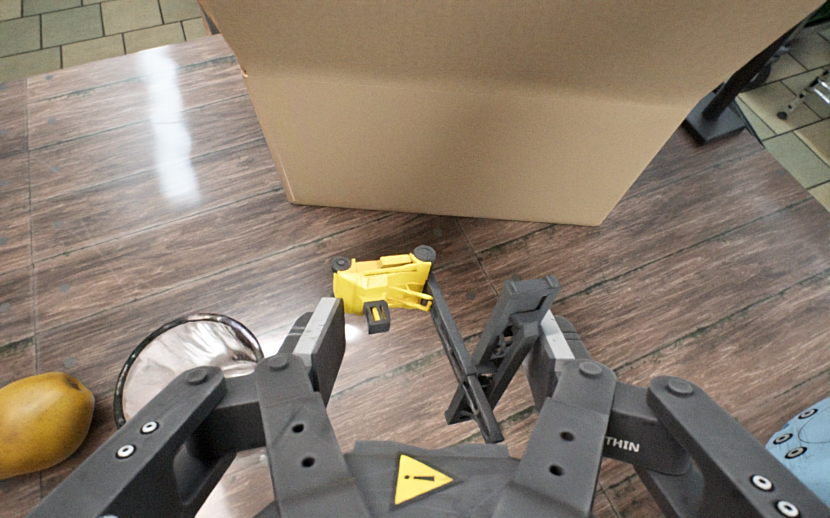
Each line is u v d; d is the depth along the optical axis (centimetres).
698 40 23.6
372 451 8.8
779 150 143.9
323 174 39.4
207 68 53.0
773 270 42.7
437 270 41.5
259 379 10.7
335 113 32.7
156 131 48.2
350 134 34.6
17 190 44.0
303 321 14.4
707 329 39.7
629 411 10.3
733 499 7.8
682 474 10.3
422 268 15.6
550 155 35.2
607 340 38.8
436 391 36.3
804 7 20.8
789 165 141.1
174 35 159.8
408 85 30.0
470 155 35.9
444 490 7.8
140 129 48.2
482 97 30.5
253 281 40.3
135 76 52.0
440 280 41.0
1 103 49.3
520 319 12.2
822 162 142.1
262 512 7.5
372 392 36.1
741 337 39.4
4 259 40.5
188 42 55.1
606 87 28.6
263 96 31.8
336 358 14.4
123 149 46.9
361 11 23.3
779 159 142.1
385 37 25.3
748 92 156.3
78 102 49.8
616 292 41.0
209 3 23.5
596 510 32.7
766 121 149.9
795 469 18.1
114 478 8.0
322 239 42.6
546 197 40.2
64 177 44.9
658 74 26.8
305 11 23.6
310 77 29.9
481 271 41.6
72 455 33.2
